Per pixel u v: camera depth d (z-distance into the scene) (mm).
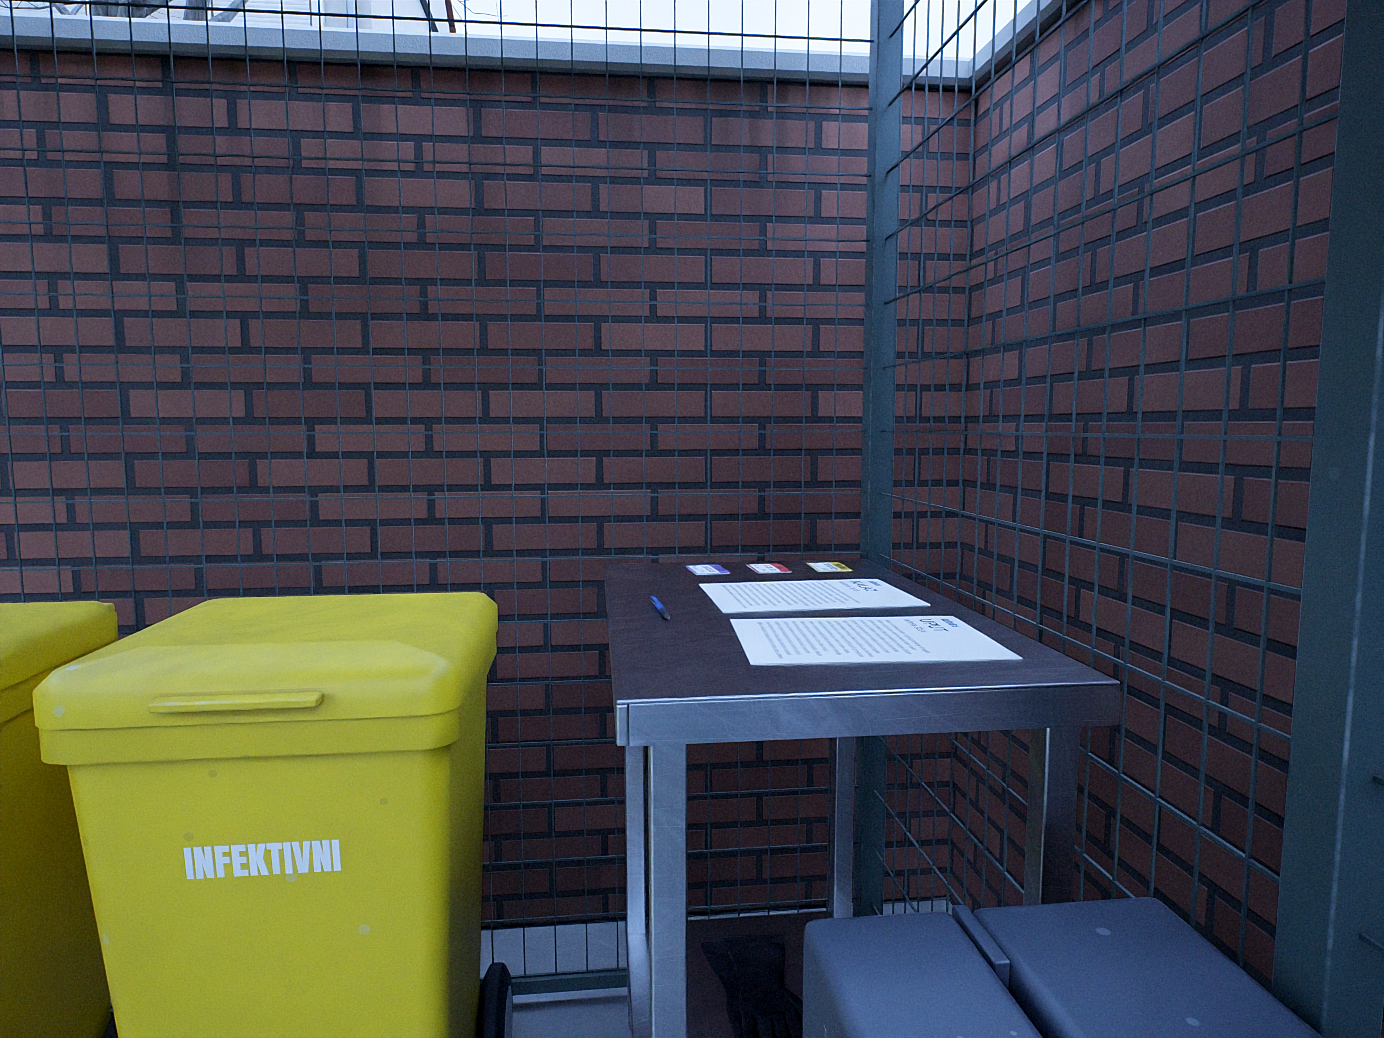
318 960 1067
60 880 1273
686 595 1289
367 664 1010
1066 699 848
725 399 1970
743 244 1937
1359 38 590
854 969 688
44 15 1711
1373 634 601
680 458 1973
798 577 1440
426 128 1836
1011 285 1803
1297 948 654
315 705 965
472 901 1341
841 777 1634
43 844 1230
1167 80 1308
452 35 1797
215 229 1810
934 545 2064
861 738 1727
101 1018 1396
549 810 2028
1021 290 1761
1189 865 1285
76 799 1003
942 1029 619
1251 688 1158
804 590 1318
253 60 1785
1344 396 606
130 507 1850
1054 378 1640
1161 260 1328
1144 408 1374
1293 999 658
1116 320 906
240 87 1786
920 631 1055
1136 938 728
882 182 1599
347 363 1869
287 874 1043
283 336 1848
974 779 2015
